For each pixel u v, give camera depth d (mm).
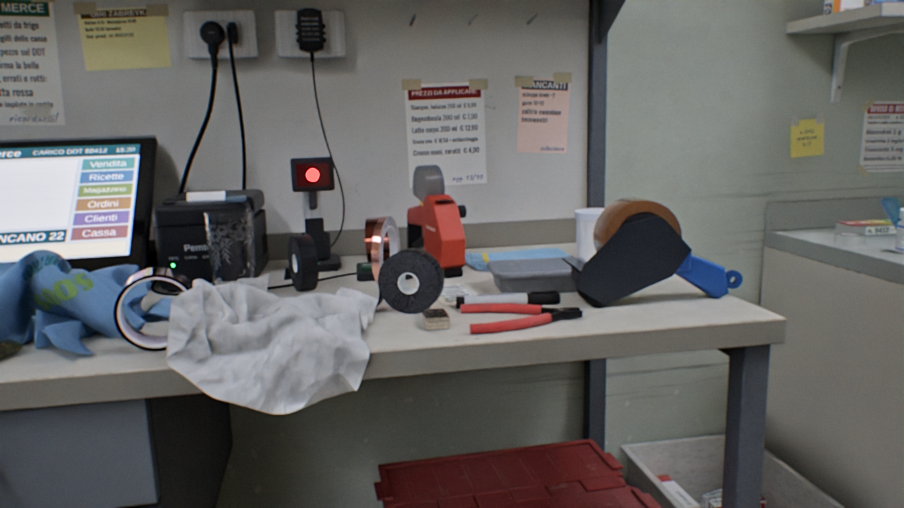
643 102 1403
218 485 1174
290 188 1306
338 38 1220
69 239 1069
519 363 817
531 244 1397
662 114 1414
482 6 1302
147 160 1176
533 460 1247
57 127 1221
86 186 1130
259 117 1273
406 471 1220
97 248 1066
